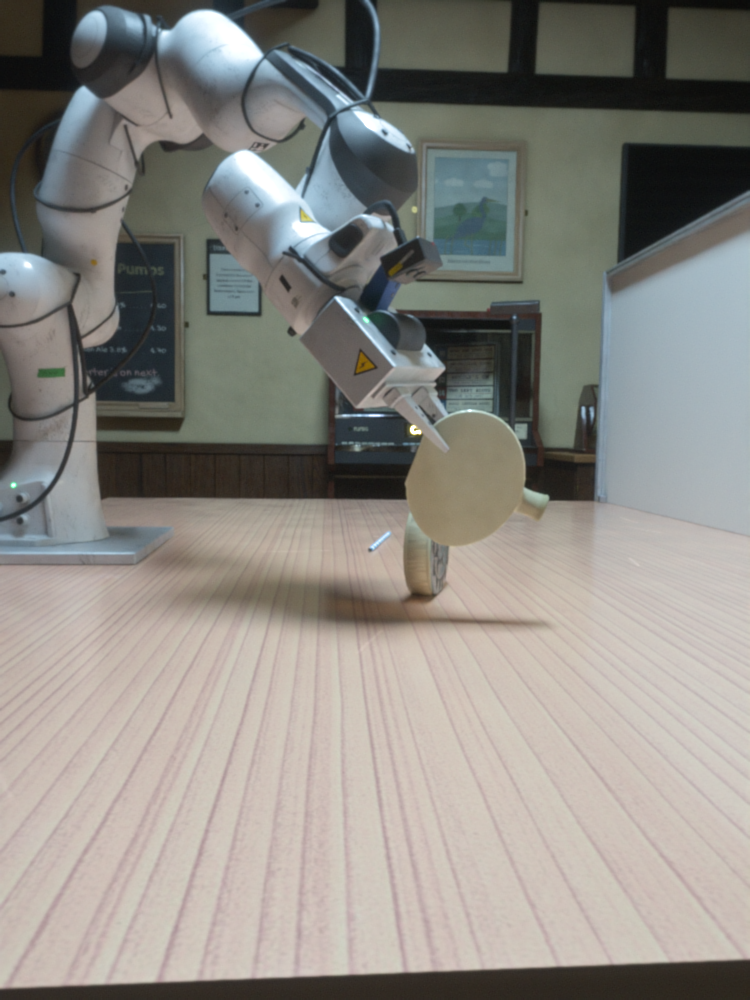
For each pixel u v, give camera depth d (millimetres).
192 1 3222
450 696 520
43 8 3189
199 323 3334
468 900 292
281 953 261
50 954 259
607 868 315
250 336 3348
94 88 957
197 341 3340
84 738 441
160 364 3335
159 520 1517
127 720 469
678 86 3322
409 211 3332
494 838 338
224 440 3380
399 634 679
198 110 905
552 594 860
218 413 3369
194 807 362
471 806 366
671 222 3275
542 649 638
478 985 255
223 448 3373
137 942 266
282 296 729
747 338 1409
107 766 404
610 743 444
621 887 302
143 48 928
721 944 269
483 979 255
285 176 3298
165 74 950
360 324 676
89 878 303
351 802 369
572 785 390
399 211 3330
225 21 927
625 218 3265
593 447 3454
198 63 895
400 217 3333
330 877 306
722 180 3269
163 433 3366
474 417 703
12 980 247
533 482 2904
